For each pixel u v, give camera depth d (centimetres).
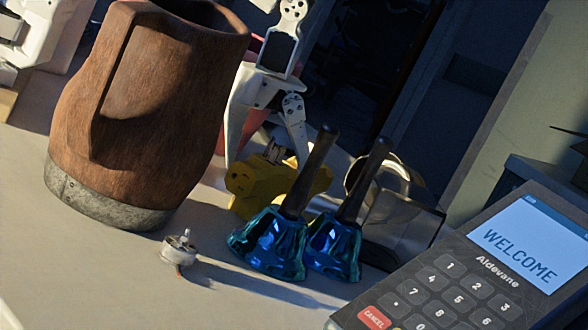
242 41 72.3
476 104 534.1
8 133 81.5
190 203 86.5
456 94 515.8
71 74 107.7
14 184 72.2
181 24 69.0
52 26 86.8
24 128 84.5
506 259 51.4
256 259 79.0
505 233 52.9
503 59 529.3
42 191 73.5
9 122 84.1
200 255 76.3
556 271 50.6
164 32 69.0
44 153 81.1
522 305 49.0
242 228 81.9
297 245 80.3
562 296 49.3
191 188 75.8
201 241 79.2
